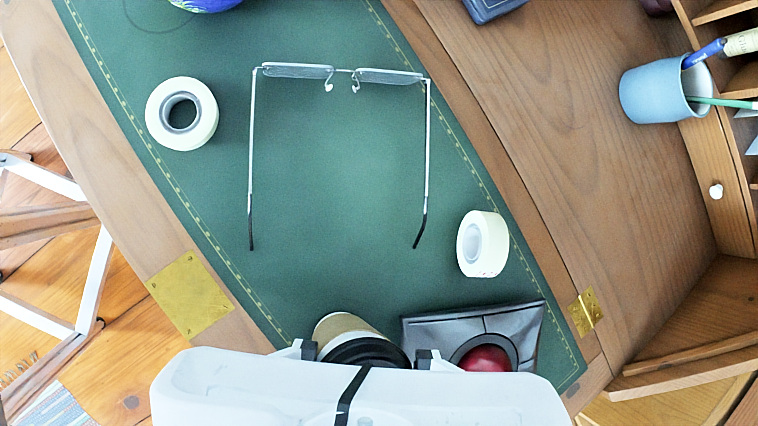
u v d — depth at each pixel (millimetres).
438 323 334
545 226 386
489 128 364
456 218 360
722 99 318
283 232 326
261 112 318
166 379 159
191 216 309
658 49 419
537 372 391
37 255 916
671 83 328
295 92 323
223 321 318
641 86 365
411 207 350
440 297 360
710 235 458
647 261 424
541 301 361
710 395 529
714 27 346
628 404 641
